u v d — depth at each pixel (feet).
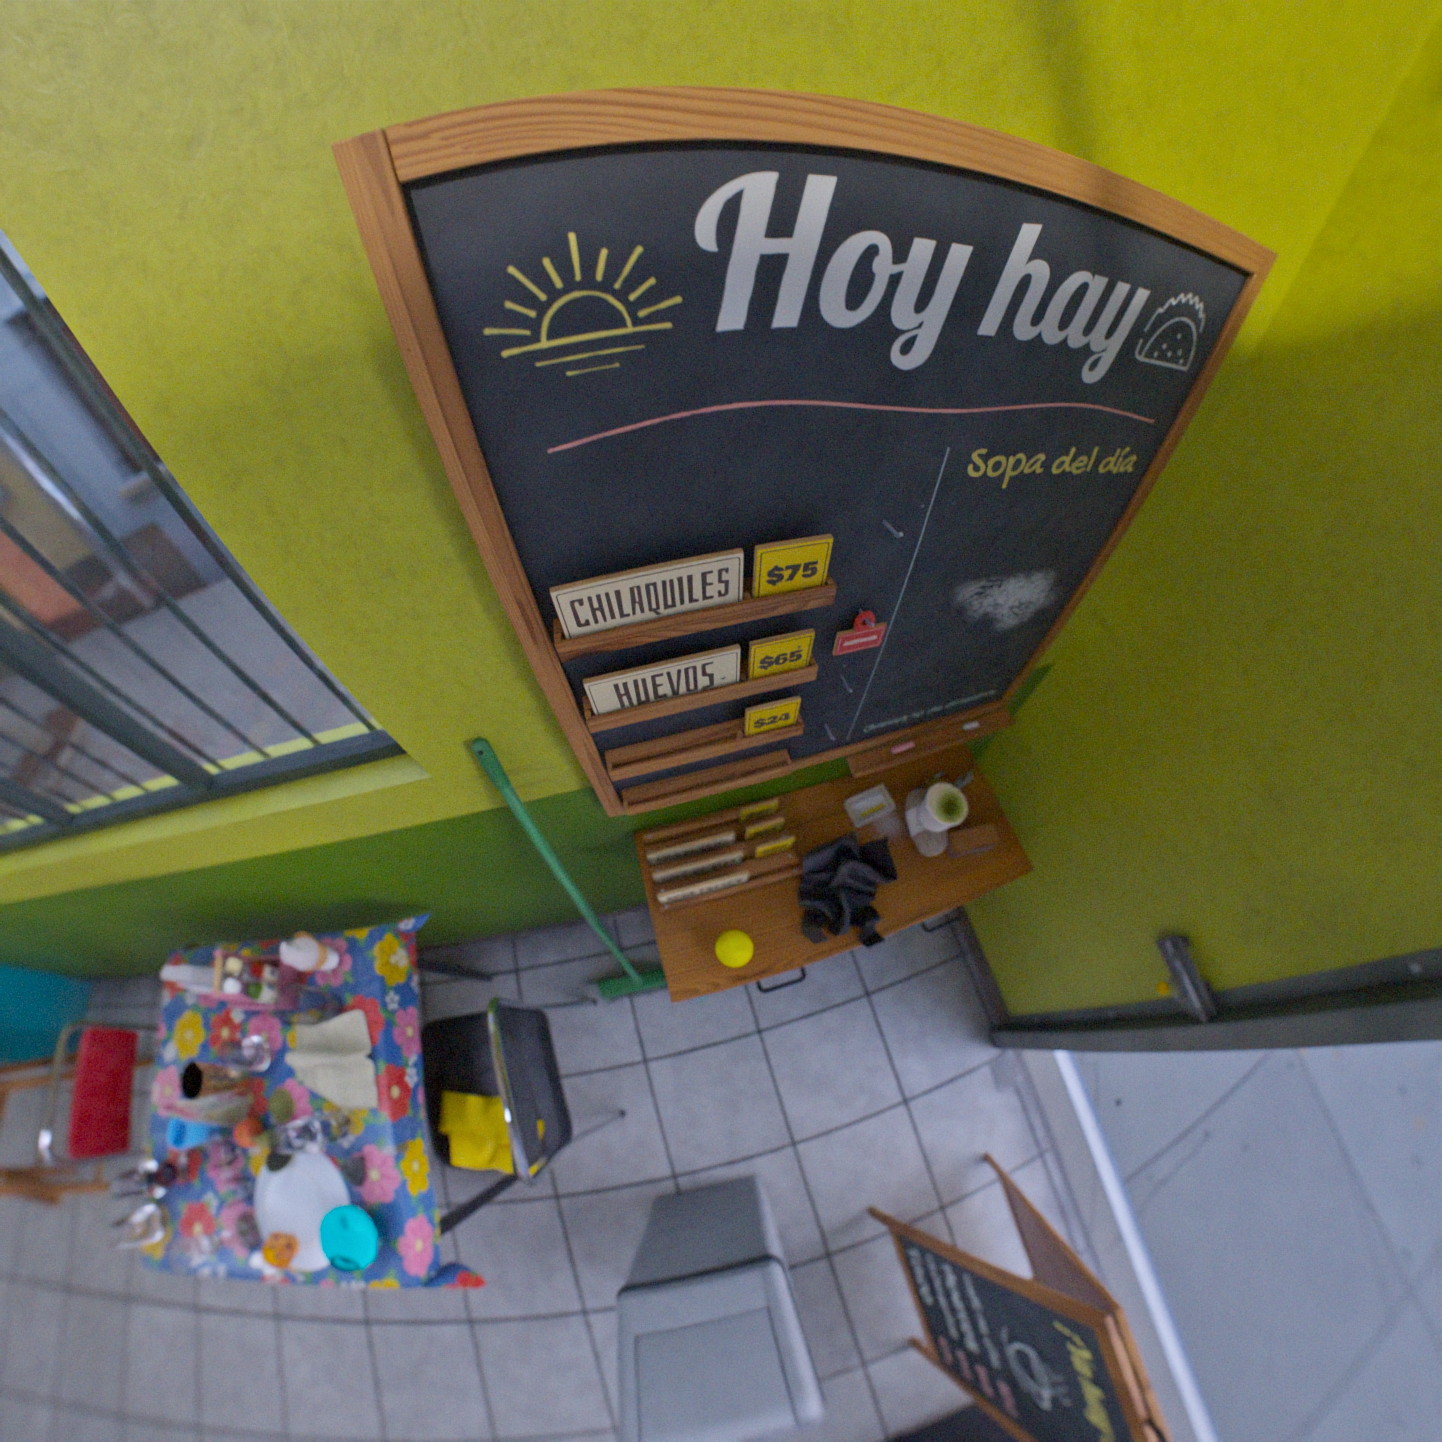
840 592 1.911
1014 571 2.089
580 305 0.892
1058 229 0.869
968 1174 3.626
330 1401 2.008
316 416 0.932
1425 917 0.955
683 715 2.318
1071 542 2.015
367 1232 1.742
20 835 1.830
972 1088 4.178
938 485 1.572
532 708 2.110
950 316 1.070
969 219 0.850
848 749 3.087
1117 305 1.061
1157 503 2.049
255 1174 1.966
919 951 5.160
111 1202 2.657
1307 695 1.484
